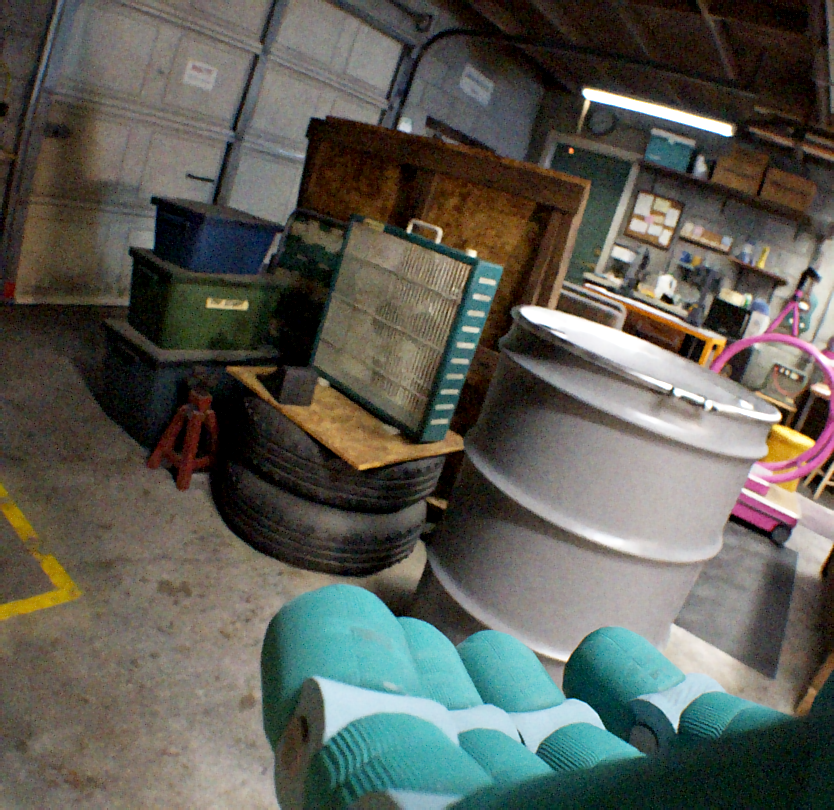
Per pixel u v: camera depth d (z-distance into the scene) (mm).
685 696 91
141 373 1998
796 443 4142
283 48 3491
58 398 2156
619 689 96
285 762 50
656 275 5572
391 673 57
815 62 2710
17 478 1622
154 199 1961
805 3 2539
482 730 70
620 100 4409
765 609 2370
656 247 5547
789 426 5023
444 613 1379
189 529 1725
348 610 63
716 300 4878
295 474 1669
